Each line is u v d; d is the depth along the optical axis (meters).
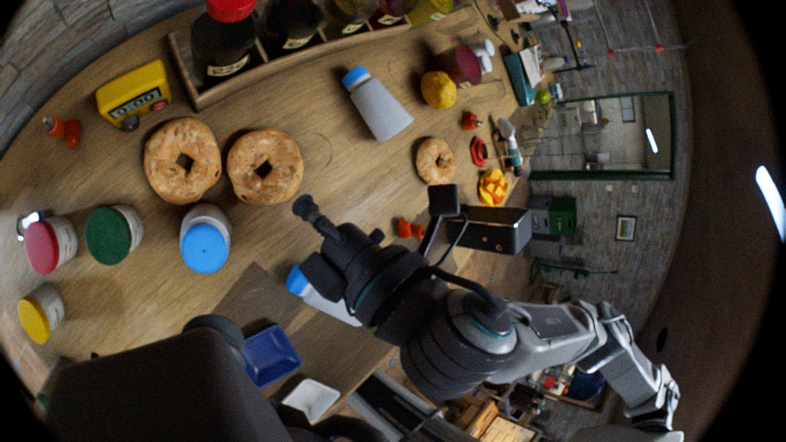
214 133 0.248
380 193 0.394
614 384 0.195
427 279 0.161
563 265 3.239
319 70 0.325
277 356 0.291
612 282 2.594
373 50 0.380
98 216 0.126
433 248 0.474
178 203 0.211
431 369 0.130
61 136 0.114
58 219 0.109
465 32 0.555
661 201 1.610
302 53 0.264
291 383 0.301
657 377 0.149
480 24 0.613
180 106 0.220
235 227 0.267
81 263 0.139
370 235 0.206
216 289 0.250
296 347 0.310
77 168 0.138
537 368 0.167
